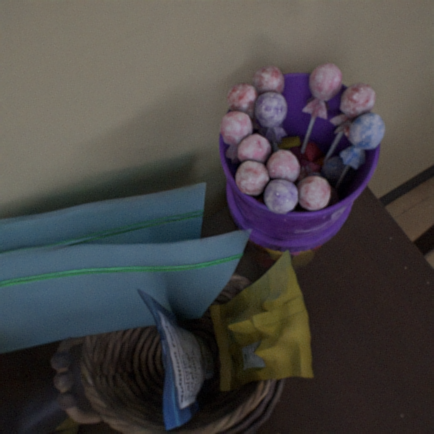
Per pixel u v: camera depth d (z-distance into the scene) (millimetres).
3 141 327
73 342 439
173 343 374
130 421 444
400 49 552
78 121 352
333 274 543
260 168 326
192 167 515
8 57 273
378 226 556
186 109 415
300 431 497
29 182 381
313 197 322
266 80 348
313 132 437
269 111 342
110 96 348
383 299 530
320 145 444
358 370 510
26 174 371
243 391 479
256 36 382
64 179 404
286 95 394
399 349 513
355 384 506
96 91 335
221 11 336
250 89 346
